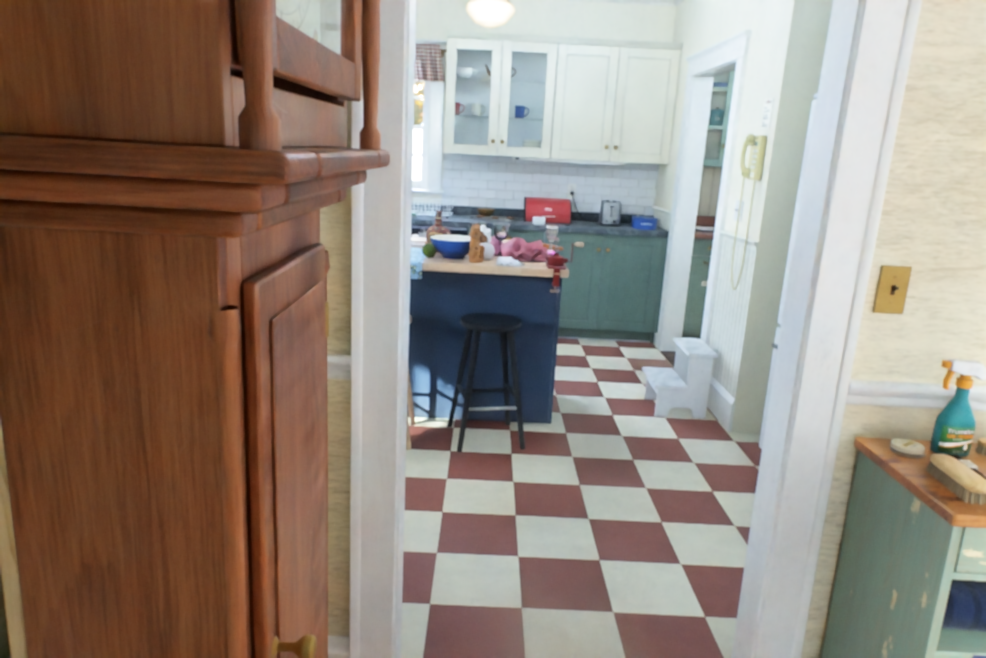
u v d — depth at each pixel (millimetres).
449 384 3908
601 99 5556
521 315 3814
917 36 1538
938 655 1468
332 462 1776
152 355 574
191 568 620
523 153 5646
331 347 1704
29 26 472
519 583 2495
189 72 479
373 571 1829
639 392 4571
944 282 1668
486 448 3595
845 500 1803
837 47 1601
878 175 1586
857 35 1528
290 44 562
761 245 3733
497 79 5511
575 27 5732
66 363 575
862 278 1641
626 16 5713
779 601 1852
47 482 600
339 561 1843
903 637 1537
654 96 5552
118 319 566
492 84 5520
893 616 1575
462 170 5993
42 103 484
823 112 1649
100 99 483
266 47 461
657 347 5660
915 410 1745
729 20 4383
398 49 1524
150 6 469
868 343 1704
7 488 607
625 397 4463
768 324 3836
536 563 2620
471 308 3804
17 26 472
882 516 1632
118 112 485
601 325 5713
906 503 1545
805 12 3460
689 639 2256
